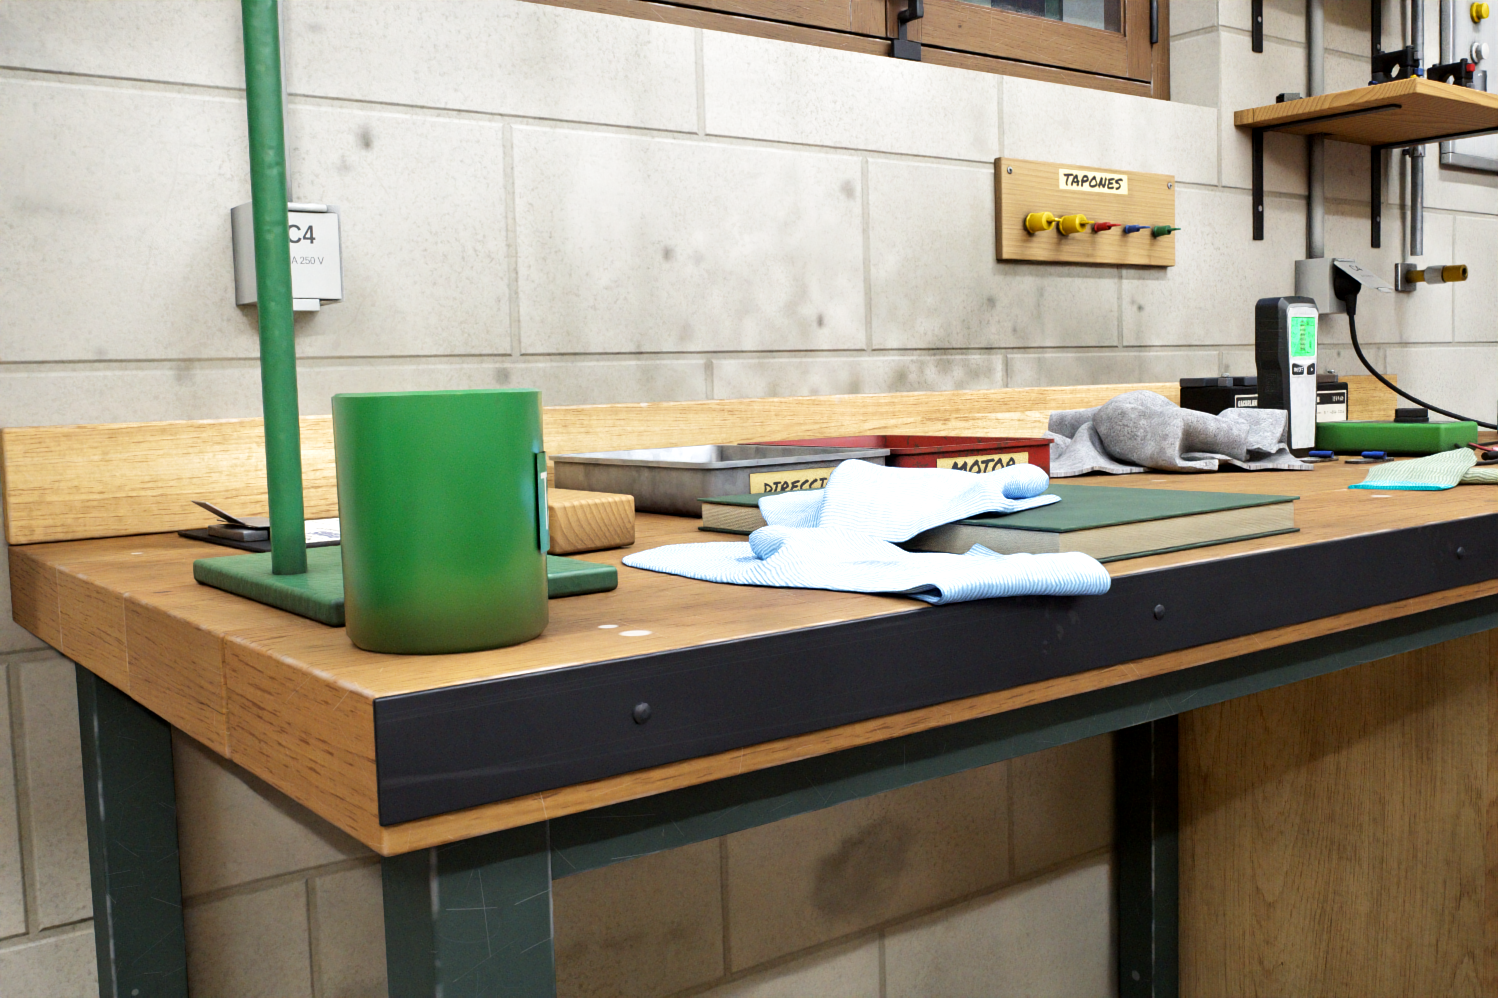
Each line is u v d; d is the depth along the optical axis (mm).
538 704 486
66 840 1003
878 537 754
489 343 1185
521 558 532
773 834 1394
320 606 592
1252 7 1805
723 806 597
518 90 1190
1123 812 1681
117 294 1007
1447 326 2146
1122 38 1764
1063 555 640
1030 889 1628
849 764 638
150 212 1018
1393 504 965
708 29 1390
